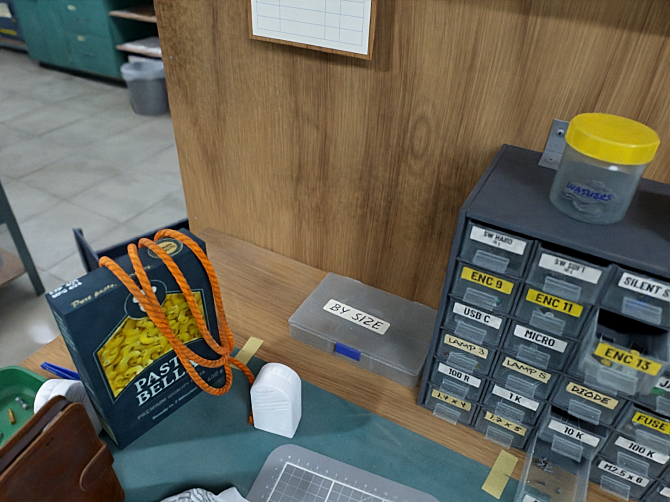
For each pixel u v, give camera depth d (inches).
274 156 26.34
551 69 17.66
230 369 22.17
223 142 27.65
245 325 25.04
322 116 23.55
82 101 135.65
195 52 25.28
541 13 16.88
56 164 105.00
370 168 23.76
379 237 25.70
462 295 17.43
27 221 87.10
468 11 18.01
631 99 16.88
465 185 21.77
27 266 68.39
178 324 18.64
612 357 13.96
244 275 28.23
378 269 26.89
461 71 19.28
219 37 24.06
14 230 64.95
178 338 18.96
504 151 19.12
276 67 23.37
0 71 156.14
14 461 12.87
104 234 84.75
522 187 16.73
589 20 16.28
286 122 24.78
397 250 25.56
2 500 12.08
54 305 14.96
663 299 13.74
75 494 14.69
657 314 14.54
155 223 88.03
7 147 111.05
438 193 22.64
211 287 19.19
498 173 17.50
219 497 16.85
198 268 18.21
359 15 19.43
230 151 27.74
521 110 18.93
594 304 14.89
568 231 14.62
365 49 20.06
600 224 15.02
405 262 25.71
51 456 13.34
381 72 20.94
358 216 25.66
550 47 17.30
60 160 106.55
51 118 125.37
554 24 16.86
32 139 114.88
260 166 27.21
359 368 23.07
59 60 150.92
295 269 28.84
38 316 68.22
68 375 21.53
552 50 17.32
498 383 18.52
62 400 13.98
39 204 91.80
